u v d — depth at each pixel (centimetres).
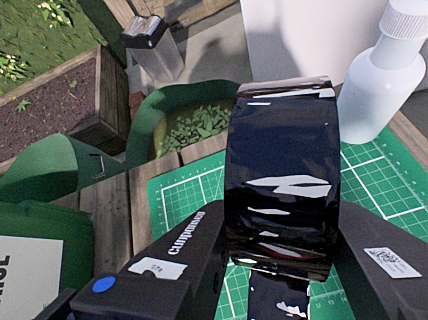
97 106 115.5
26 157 93.8
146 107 81.0
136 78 165.7
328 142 8.7
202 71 144.7
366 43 73.1
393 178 18.6
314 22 66.7
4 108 159.0
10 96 158.4
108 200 27.9
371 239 8.0
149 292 6.1
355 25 67.5
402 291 5.8
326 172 8.5
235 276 19.3
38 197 104.5
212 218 11.1
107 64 142.7
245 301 18.2
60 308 6.8
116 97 137.3
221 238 10.1
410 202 17.5
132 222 25.3
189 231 10.1
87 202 28.9
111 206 27.3
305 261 9.7
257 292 17.9
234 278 19.2
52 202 30.9
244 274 19.1
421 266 6.5
